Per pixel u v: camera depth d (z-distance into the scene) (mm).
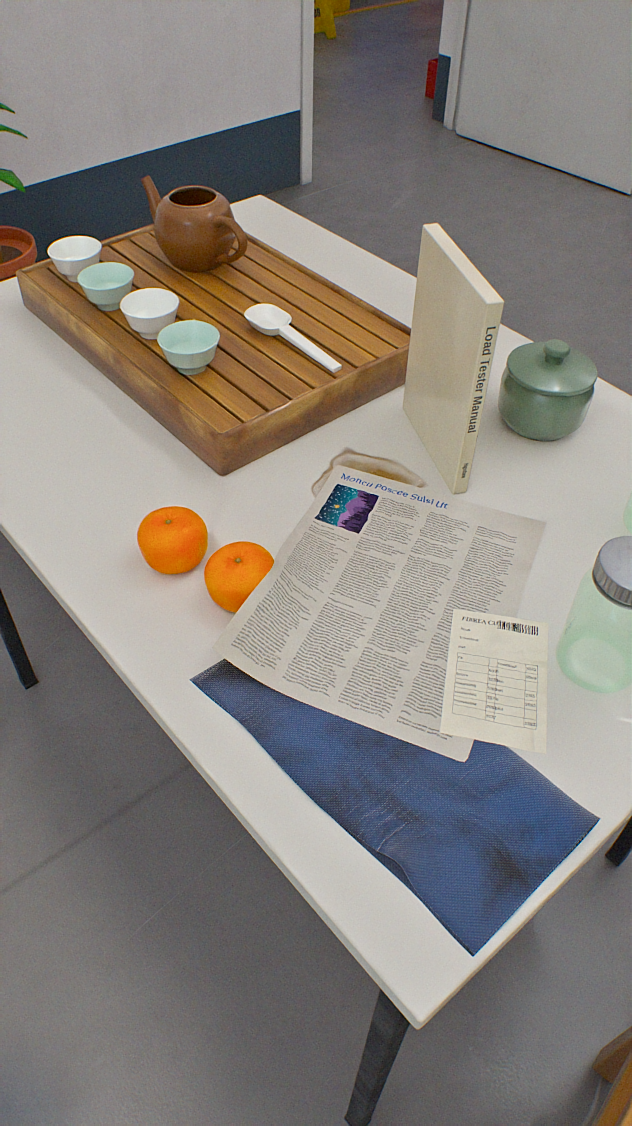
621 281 2634
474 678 664
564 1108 1080
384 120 3606
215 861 1313
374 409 909
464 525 785
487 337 686
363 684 657
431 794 593
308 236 1195
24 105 2293
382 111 3687
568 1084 1100
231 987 1183
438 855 561
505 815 581
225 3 2500
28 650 1593
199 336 882
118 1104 1077
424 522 787
